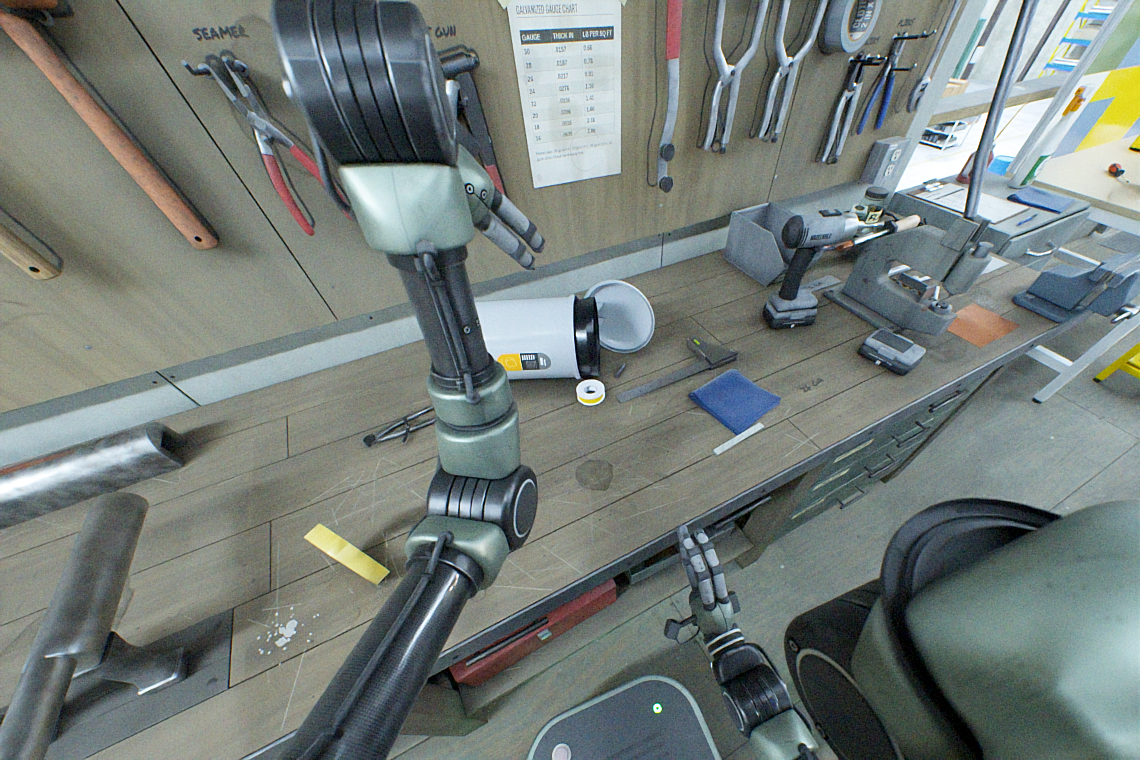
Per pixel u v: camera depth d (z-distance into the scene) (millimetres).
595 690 1253
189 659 520
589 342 723
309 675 506
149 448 674
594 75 733
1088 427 1887
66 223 560
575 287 1071
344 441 749
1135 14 1434
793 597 1421
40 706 370
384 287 815
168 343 710
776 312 912
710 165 975
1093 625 116
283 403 817
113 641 445
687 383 832
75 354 661
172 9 484
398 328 920
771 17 809
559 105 740
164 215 599
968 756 141
